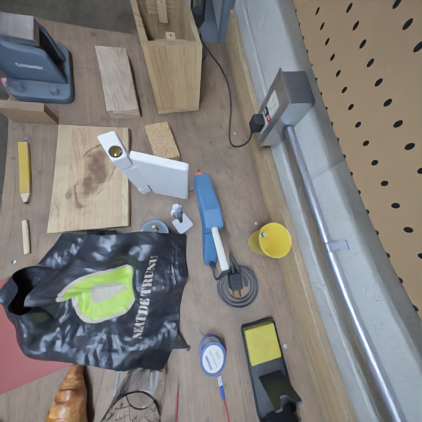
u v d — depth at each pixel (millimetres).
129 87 435
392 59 166
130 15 1750
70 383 275
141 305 292
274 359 342
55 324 293
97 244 254
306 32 251
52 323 290
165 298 308
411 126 156
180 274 332
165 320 320
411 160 158
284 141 357
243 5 474
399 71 162
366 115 186
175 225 373
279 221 374
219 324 346
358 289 243
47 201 360
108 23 1680
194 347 329
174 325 321
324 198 275
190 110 474
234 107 505
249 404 321
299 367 349
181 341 316
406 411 221
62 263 284
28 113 376
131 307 297
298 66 300
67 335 288
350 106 200
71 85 429
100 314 298
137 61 493
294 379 342
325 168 270
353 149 201
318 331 306
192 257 373
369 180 189
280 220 370
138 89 469
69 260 286
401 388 220
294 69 309
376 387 225
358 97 192
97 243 254
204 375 321
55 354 281
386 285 211
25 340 268
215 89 512
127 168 273
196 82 402
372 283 225
